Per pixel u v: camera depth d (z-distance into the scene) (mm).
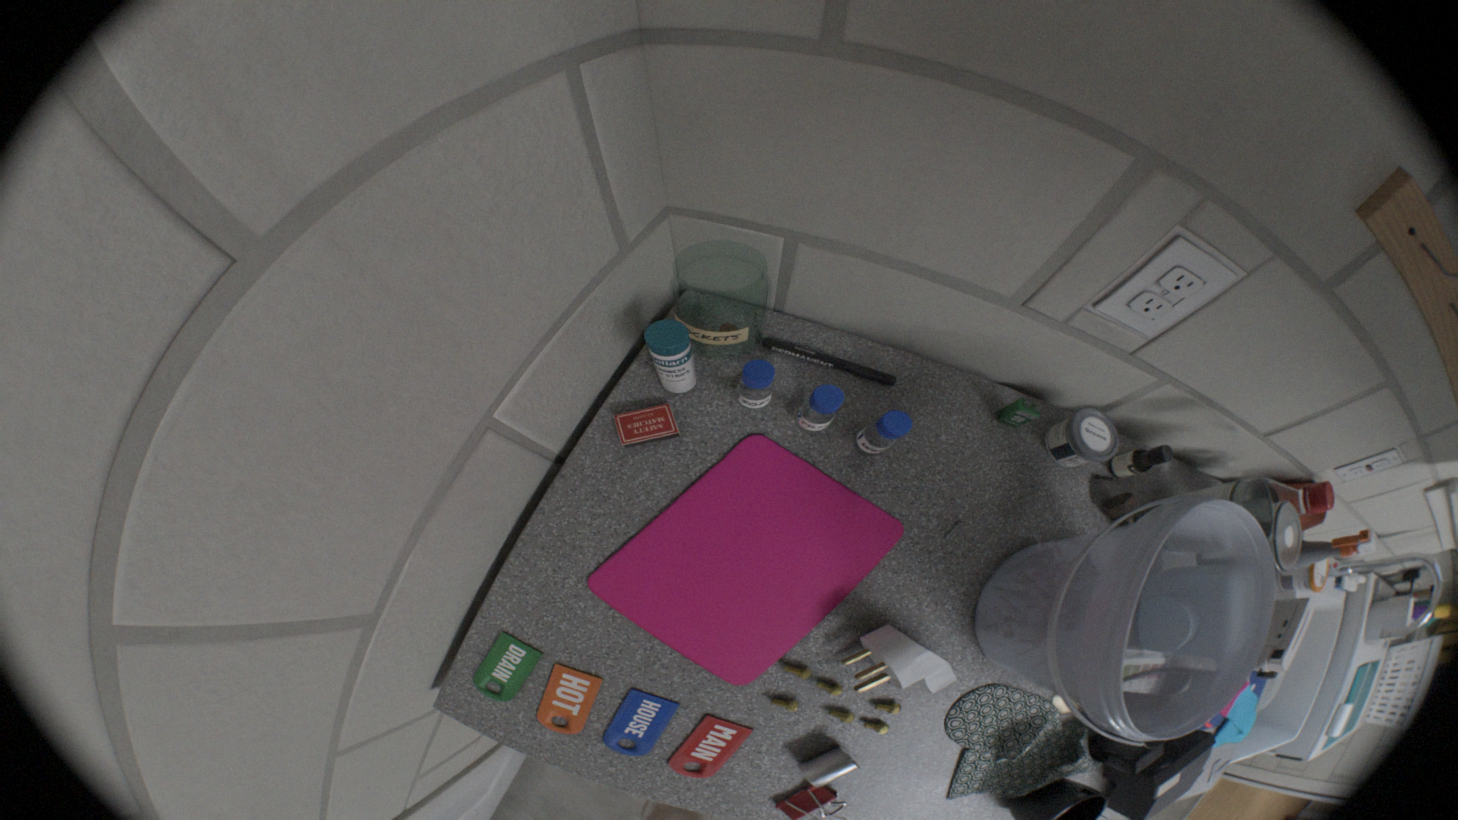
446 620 308
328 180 99
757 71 195
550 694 293
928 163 226
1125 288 238
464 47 100
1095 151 155
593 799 806
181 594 76
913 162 231
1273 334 171
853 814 231
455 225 174
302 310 120
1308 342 145
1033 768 230
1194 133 99
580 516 369
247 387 107
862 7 124
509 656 307
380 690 223
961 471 384
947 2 102
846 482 382
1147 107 105
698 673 309
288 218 93
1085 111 133
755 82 204
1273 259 126
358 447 177
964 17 109
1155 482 370
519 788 803
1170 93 86
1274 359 187
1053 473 380
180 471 81
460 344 223
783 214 329
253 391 110
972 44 125
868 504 370
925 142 210
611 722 284
